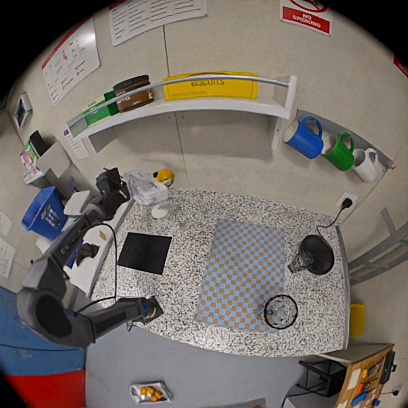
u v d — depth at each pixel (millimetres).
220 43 130
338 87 142
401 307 347
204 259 537
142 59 157
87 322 145
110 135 380
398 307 377
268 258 532
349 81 105
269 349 367
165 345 1066
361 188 376
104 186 277
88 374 709
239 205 657
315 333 374
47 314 69
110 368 841
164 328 410
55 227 630
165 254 548
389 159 205
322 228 597
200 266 524
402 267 442
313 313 414
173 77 171
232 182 566
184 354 1030
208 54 164
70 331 94
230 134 387
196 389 835
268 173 486
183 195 672
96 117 235
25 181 407
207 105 189
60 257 127
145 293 470
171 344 1075
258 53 143
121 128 382
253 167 481
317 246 533
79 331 114
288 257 532
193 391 821
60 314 89
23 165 337
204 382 880
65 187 776
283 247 553
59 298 98
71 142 397
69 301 1087
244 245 562
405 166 170
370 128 181
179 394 792
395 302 426
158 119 359
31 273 77
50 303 80
